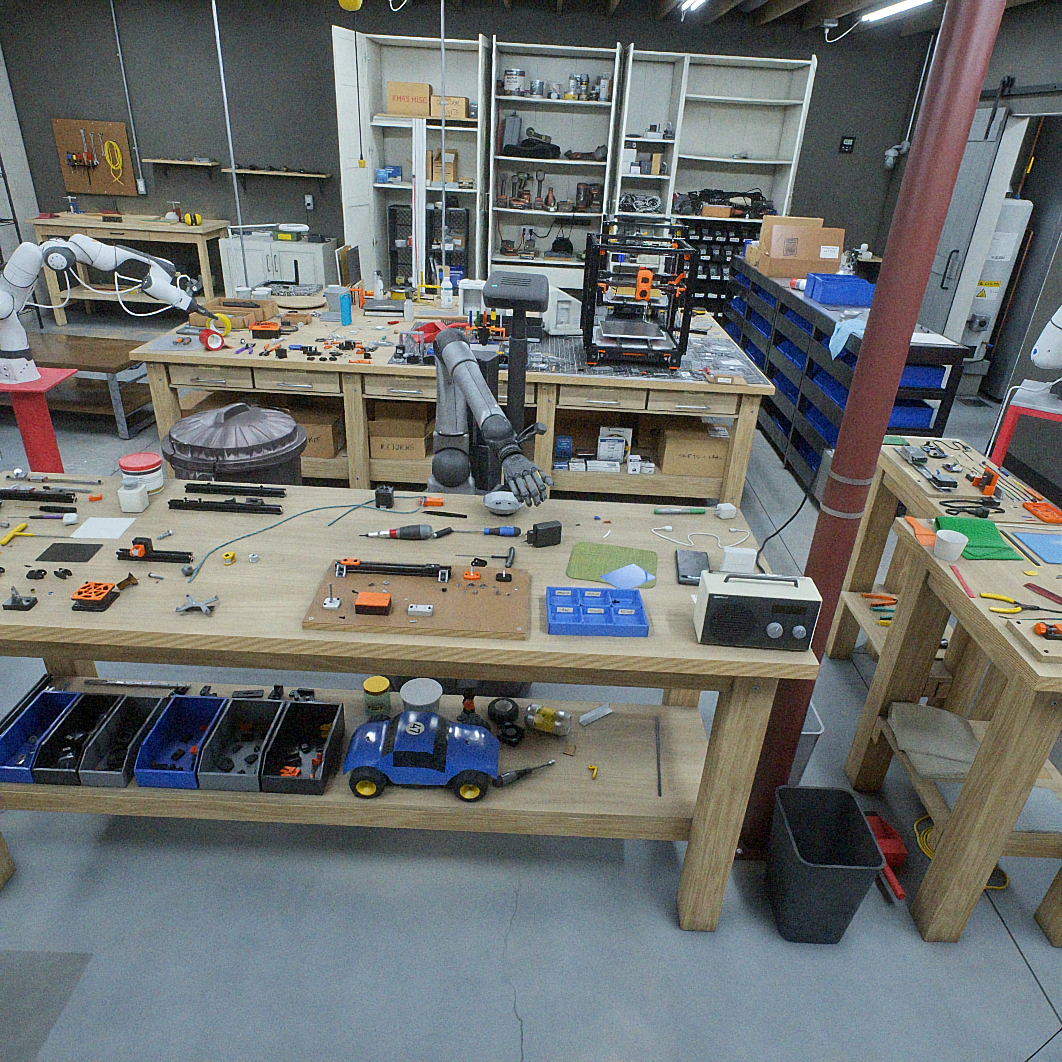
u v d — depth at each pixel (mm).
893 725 2209
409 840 2144
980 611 1696
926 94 1337
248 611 1547
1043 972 1893
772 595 1466
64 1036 1646
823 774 2453
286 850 2093
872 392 1548
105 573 1646
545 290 2019
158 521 1866
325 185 6926
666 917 1973
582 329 4059
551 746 2075
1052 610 1709
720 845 1795
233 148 6796
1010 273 5986
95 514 1881
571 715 2190
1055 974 1890
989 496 2219
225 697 2047
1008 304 6122
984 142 5314
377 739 1925
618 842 2175
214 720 1967
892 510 2708
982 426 5727
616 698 2732
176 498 1982
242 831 2141
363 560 1751
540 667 1572
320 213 7037
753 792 2104
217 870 2027
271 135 6744
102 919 1888
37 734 2010
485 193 6196
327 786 1910
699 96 6073
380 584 1630
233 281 6828
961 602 1771
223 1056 1627
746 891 2054
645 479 4002
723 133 6671
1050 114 4771
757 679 1567
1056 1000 1831
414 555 1784
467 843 2145
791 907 1866
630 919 1962
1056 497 4476
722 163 6781
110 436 4664
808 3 6204
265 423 2915
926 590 2057
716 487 4017
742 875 2098
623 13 6295
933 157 1350
